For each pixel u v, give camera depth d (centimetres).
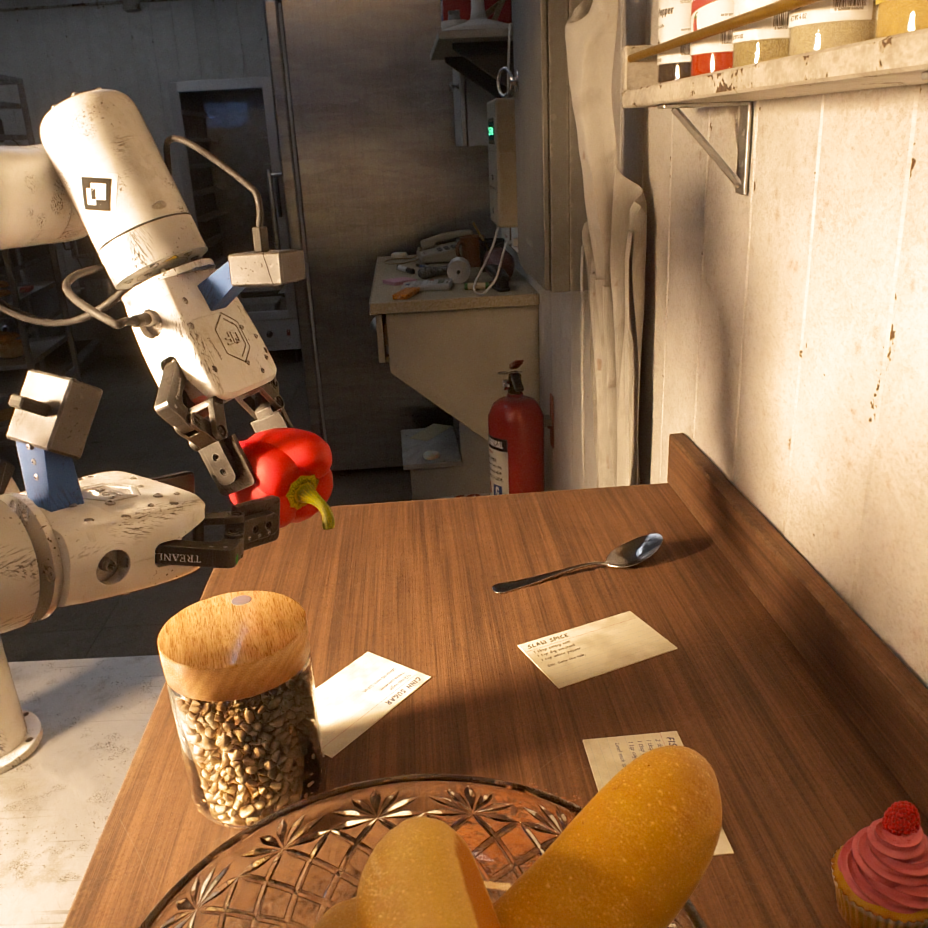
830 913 51.2
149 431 434.8
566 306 194.3
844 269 68.7
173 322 61.0
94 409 48.2
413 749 67.3
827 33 53.4
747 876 54.2
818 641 72.7
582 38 112.5
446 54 247.0
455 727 69.6
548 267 151.7
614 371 130.9
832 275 70.8
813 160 72.5
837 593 73.8
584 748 66.5
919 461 60.1
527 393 244.3
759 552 84.7
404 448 319.4
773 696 71.4
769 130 80.8
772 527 85.5
